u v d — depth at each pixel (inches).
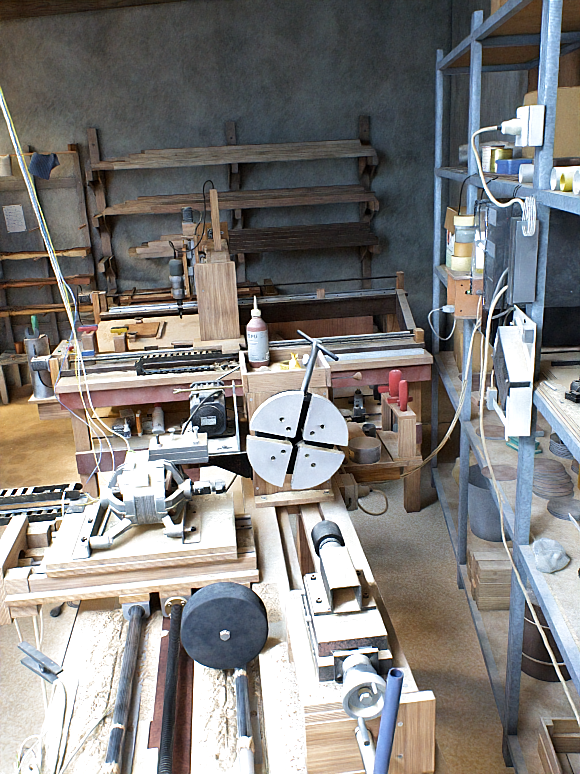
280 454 69.56
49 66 216.18
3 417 214.48
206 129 226.48
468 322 105.93
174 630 60.74
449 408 202.85
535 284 67.46
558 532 78.42
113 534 62.70
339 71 225.43
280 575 65.75
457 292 96.24
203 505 70.29
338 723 42.18
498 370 73.31
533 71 127.02
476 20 93.21
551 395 65.31
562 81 110.62
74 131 222.51
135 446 135.58
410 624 112.29
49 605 121.93
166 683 54.78
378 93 228.71
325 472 70.69
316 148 216.88
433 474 152.35
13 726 96.02
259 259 240.95
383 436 94.83
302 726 46.99
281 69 223.43
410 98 230.23
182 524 63.59
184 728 52.43
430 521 142.63
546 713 87.30
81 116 221.41
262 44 220.65
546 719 79.76
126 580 63.66
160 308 174.49
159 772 46.84
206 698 54.63
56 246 232.55
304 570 97.81
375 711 40.42
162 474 63.58
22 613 63.55
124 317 174.68
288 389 76.07
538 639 90.89
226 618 54.05
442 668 102.51
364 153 218.79
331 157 218.10
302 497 78.78
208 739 50.67
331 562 47.16
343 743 42.68
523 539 76.06
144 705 54.71
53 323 237.51
